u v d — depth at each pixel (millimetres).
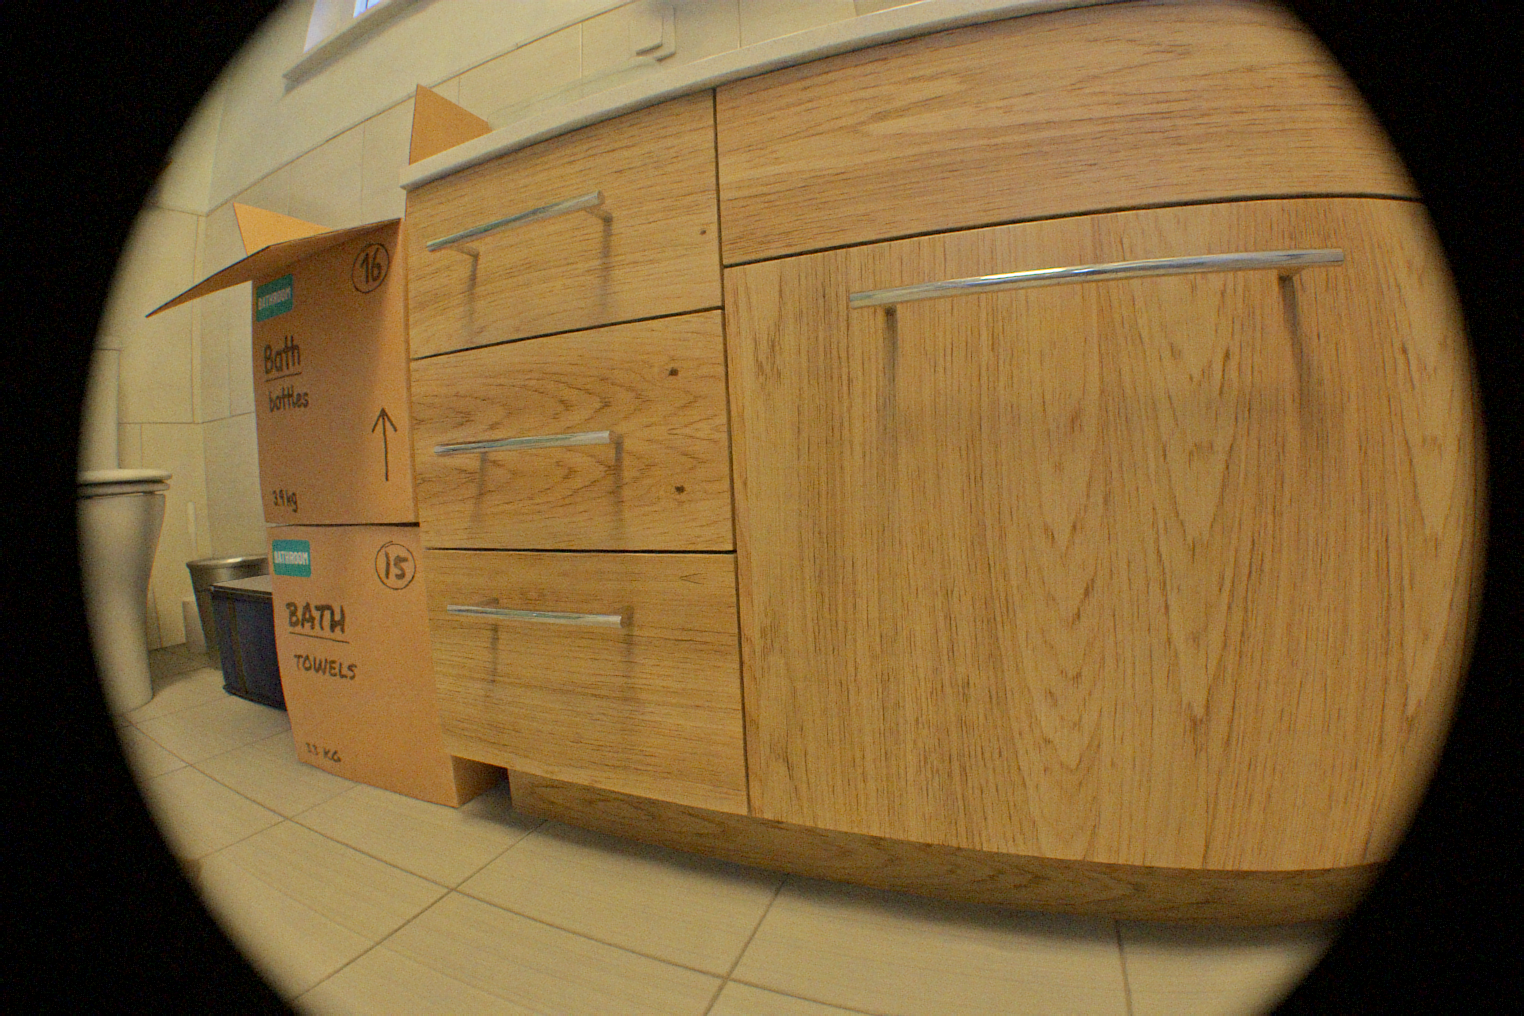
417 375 617
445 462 610
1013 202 410
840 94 445
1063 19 386
